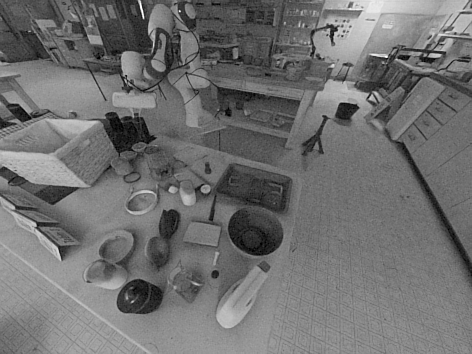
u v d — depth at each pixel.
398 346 0.849
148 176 0.753
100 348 0.804
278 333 0.874
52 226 0.557
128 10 6.052
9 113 1.908
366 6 3.894
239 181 0.748
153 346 0.362
